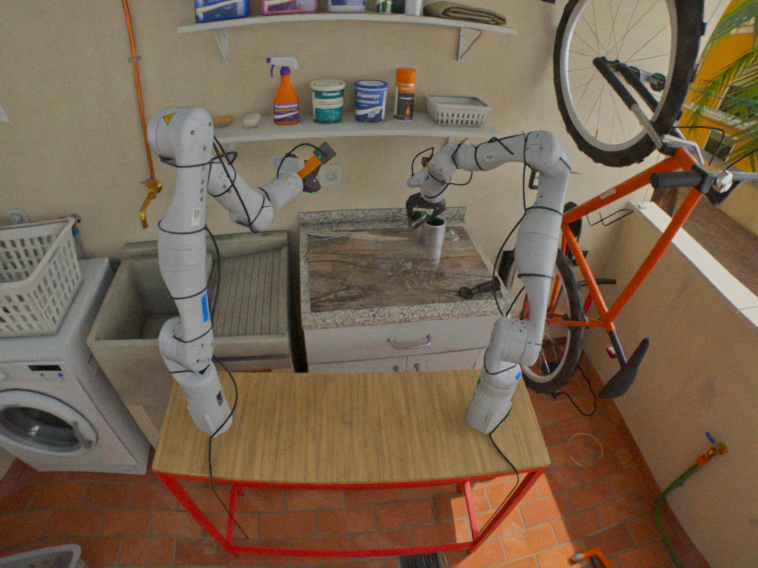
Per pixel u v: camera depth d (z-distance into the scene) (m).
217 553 1.391
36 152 1.207
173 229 0.659
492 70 1.355
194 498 1.573
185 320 0.735
